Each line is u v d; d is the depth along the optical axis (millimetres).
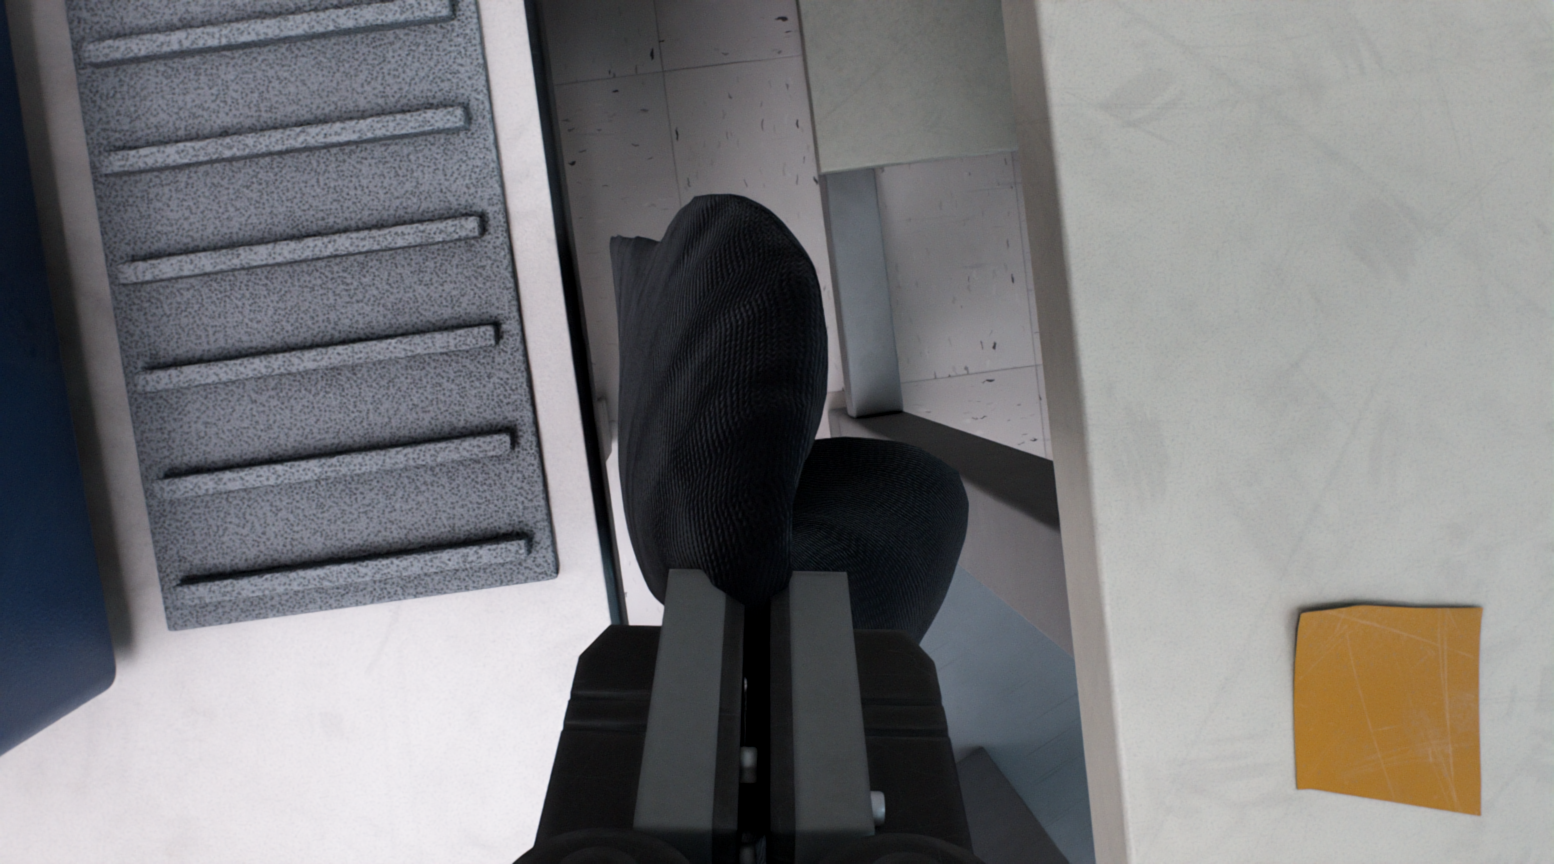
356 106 290
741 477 118
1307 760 321
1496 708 323
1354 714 321
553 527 305
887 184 1197
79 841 304
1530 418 317
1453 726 322
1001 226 1207
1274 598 317
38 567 261
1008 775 1240
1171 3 303
